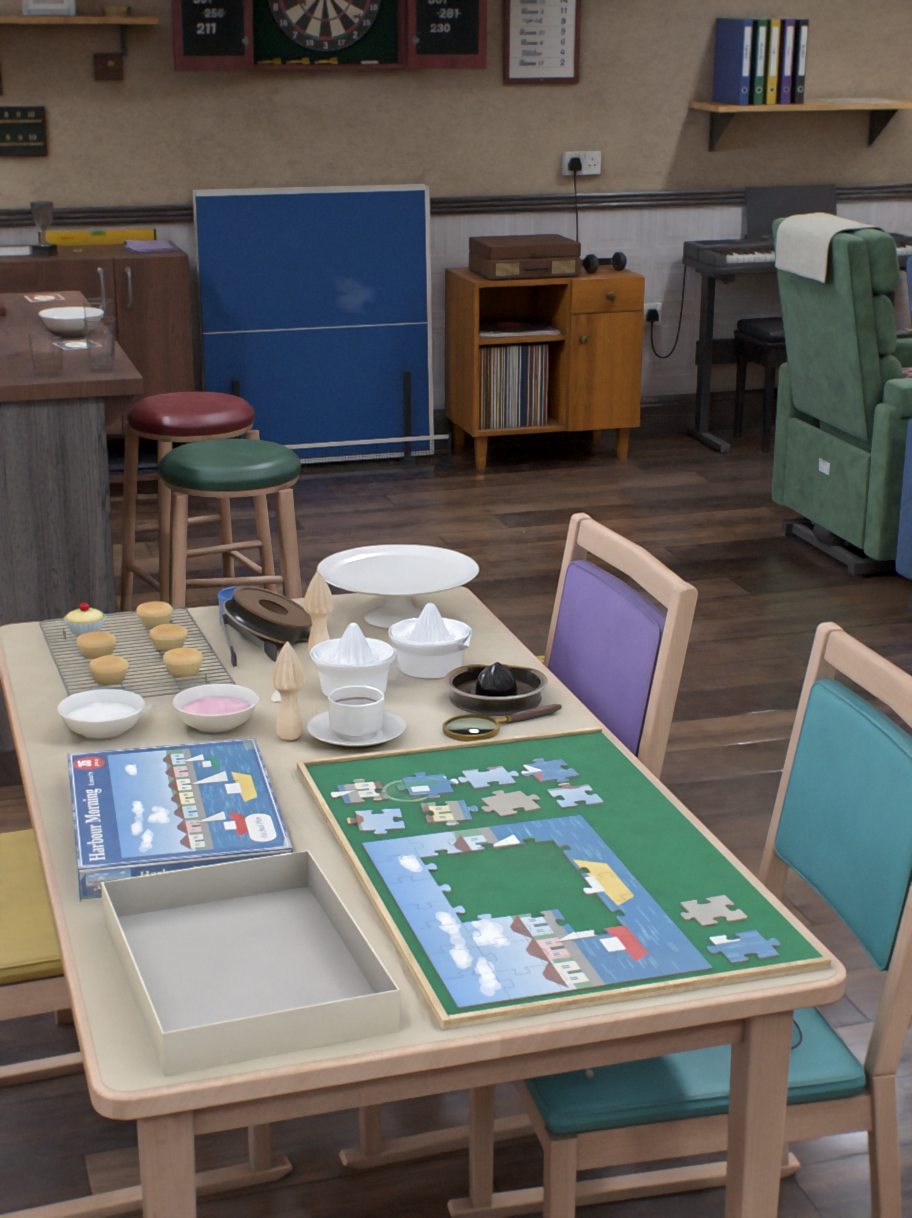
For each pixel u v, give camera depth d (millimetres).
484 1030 2011
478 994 2063
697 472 7172
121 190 6836
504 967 2119
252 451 4630
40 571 4259
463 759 2683
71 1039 3362
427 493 6863
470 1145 2860
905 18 7533
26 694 2929
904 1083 3246
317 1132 3097
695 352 7597
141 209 6856
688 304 7635
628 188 7407
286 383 7084
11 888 2913
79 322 4587
